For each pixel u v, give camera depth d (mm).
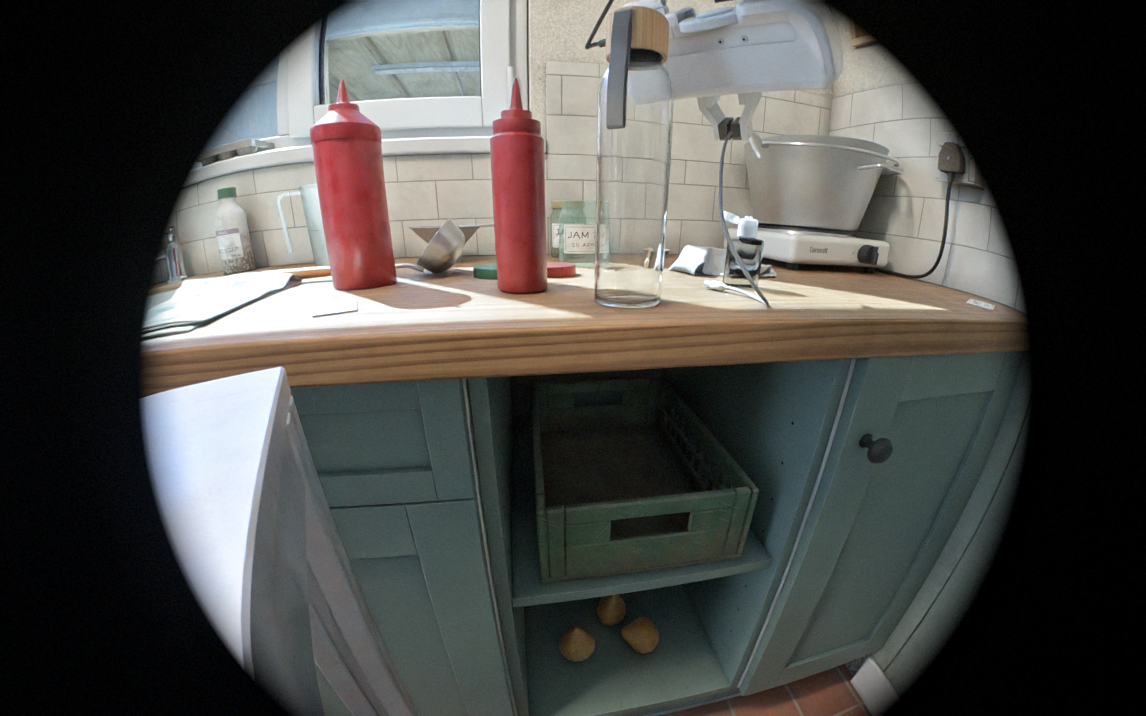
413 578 426
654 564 535
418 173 731
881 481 498
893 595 644
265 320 314
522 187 368
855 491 483
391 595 432
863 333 341
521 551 573
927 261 627
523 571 540
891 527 548
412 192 743
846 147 553
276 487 121
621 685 691
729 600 690
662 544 522
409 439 358
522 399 945
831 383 434
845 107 757
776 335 326
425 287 449
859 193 619
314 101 715
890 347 353
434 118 768
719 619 730
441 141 706
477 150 724
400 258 778
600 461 772
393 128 763
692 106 761
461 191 758
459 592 435
